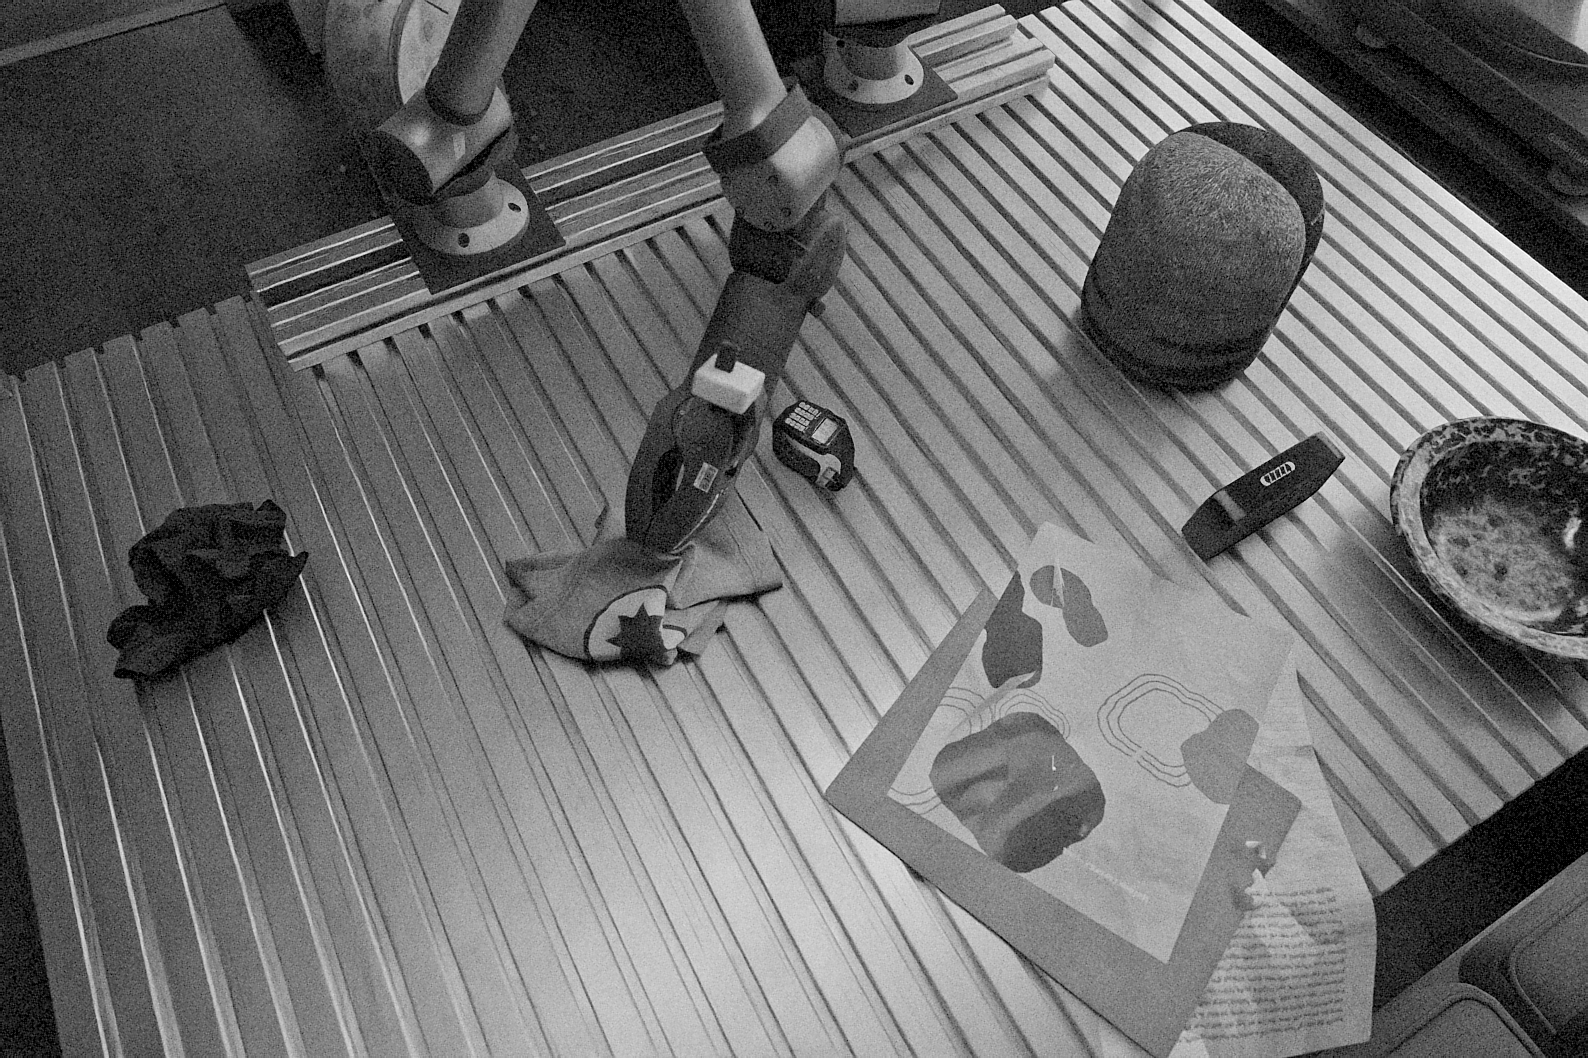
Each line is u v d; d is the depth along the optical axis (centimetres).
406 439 90.3
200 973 67.8
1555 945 103.6
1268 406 94.5
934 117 111.4
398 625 81.0
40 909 69.7
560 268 100.4
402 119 84.6
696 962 68.6
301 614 81.4
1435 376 95.8
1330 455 82.5
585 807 73.8
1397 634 83.0
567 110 232.0
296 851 73.1
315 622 81.0
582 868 72.8
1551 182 130.9
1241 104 116.2
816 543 85.6
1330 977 69.9
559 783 74.7
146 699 78.8
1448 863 148.6
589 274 102.5
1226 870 71.8
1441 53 137.0
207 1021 66.3
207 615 79.6
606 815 74.7
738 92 65.1
